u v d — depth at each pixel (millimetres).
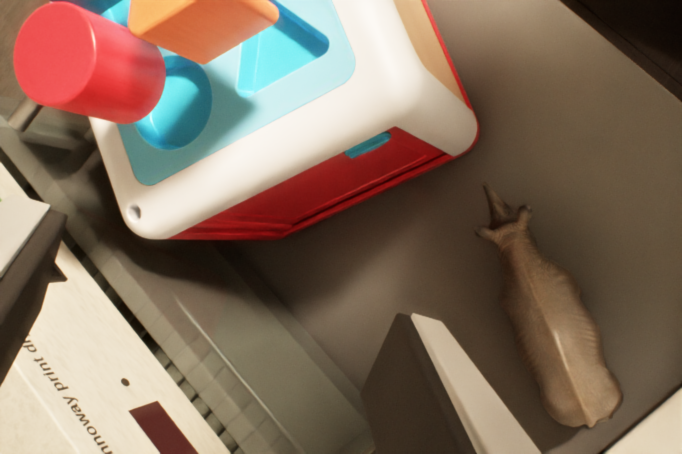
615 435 383
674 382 373
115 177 321
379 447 78
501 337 405
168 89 324
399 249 428
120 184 320
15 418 262
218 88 302
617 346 383
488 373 408
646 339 378
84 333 305
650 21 1171
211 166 302
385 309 431
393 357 82
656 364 376
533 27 401
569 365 337
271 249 459
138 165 316
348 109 281
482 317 410
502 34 407
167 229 320
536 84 400
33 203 74
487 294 409
